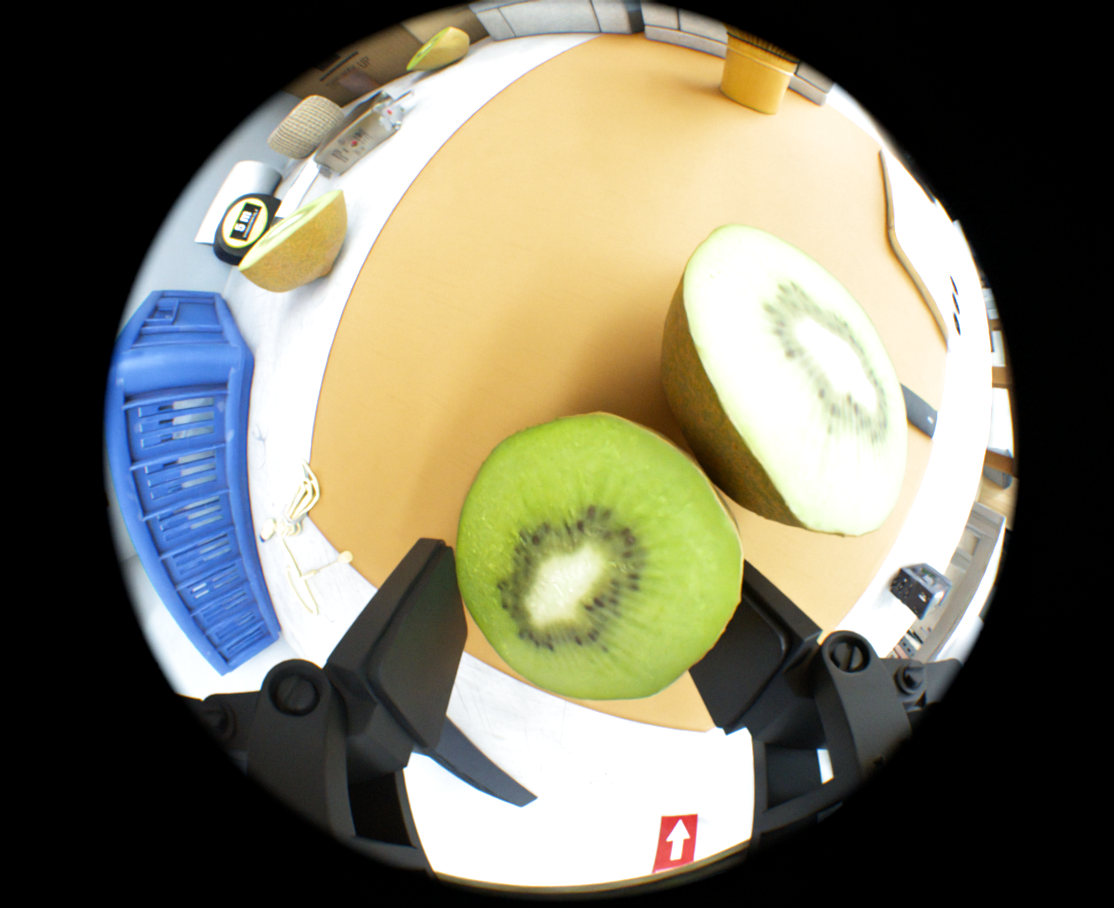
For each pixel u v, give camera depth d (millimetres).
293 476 111
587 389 71
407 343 80
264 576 170
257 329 110
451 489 84
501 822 119
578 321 69
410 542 92
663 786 103
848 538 59
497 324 73
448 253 72
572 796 133
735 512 67
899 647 258
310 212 52
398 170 72
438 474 84
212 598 87
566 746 103
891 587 53
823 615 63
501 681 98
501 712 105
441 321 76
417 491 87
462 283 73
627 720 89
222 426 99
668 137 50
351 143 58
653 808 169
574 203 63
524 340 73
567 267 67
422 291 76
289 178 94
